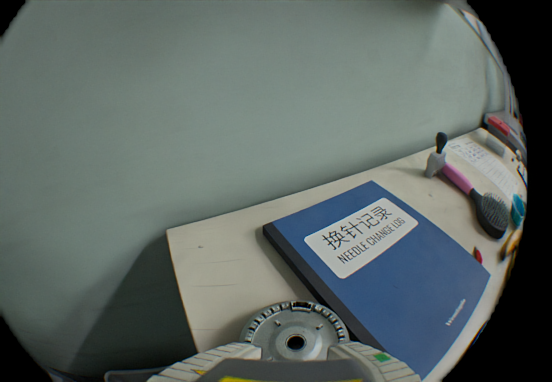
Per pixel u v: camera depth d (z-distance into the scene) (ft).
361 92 1.153
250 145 1.068
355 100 1.163
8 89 0.531
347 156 1.320
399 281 0.649
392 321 0.533
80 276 1.042
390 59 1.123
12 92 0.551
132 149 0.885
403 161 1.397
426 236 0.789
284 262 0.845
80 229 0.936
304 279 0.741
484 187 1.049
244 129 1.023
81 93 0.709
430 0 1.004
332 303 0.633
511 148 1.613
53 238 0.893
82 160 0.819
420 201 1.046
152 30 0.710
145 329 1.429
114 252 1.059
